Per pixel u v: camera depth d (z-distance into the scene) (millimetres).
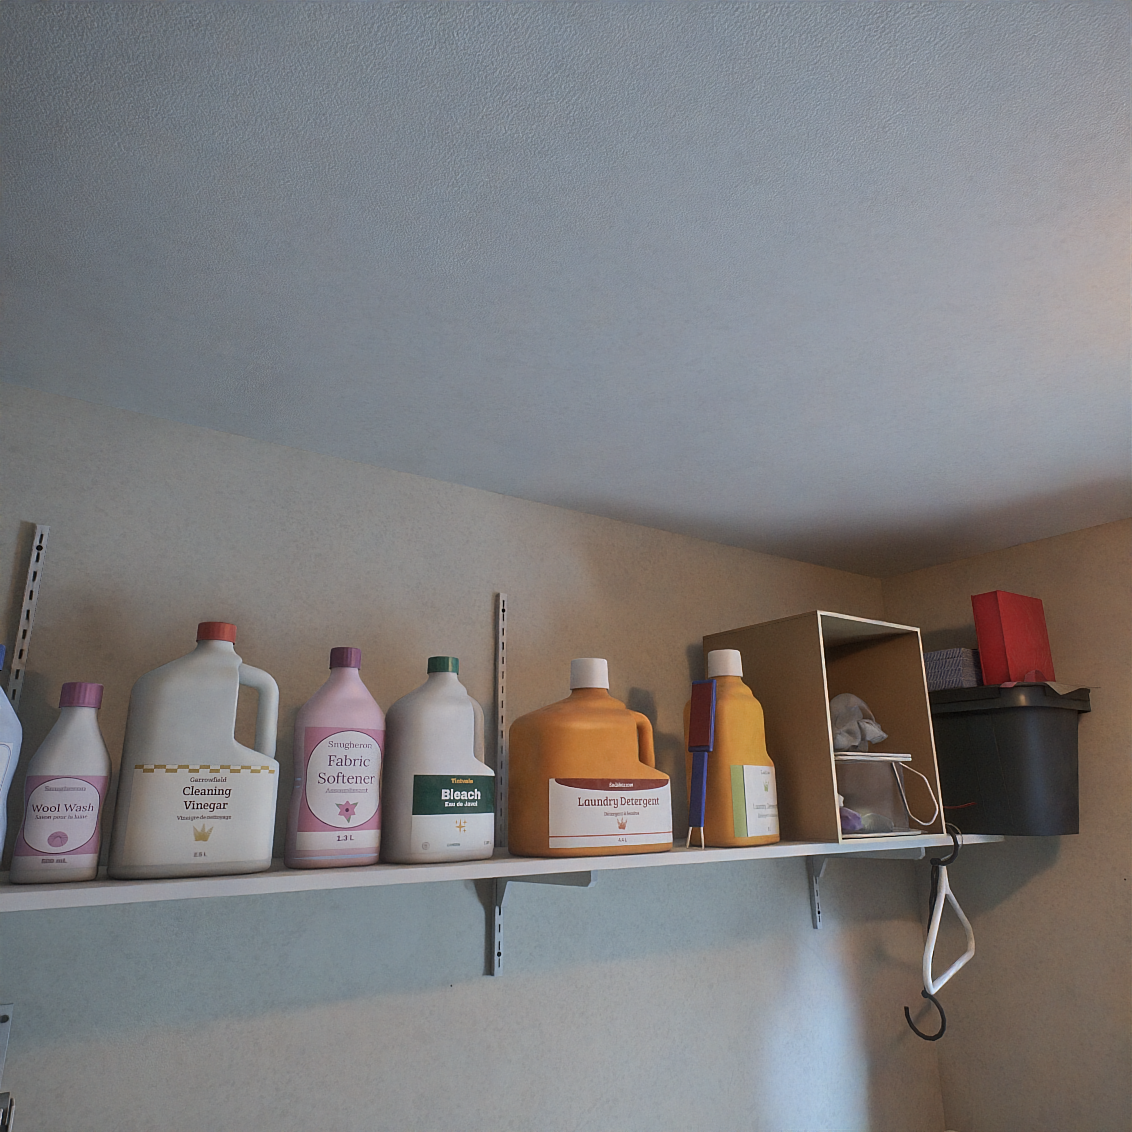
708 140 701
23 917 976
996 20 594
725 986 1546
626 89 649
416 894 1252
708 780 1298
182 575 1167
